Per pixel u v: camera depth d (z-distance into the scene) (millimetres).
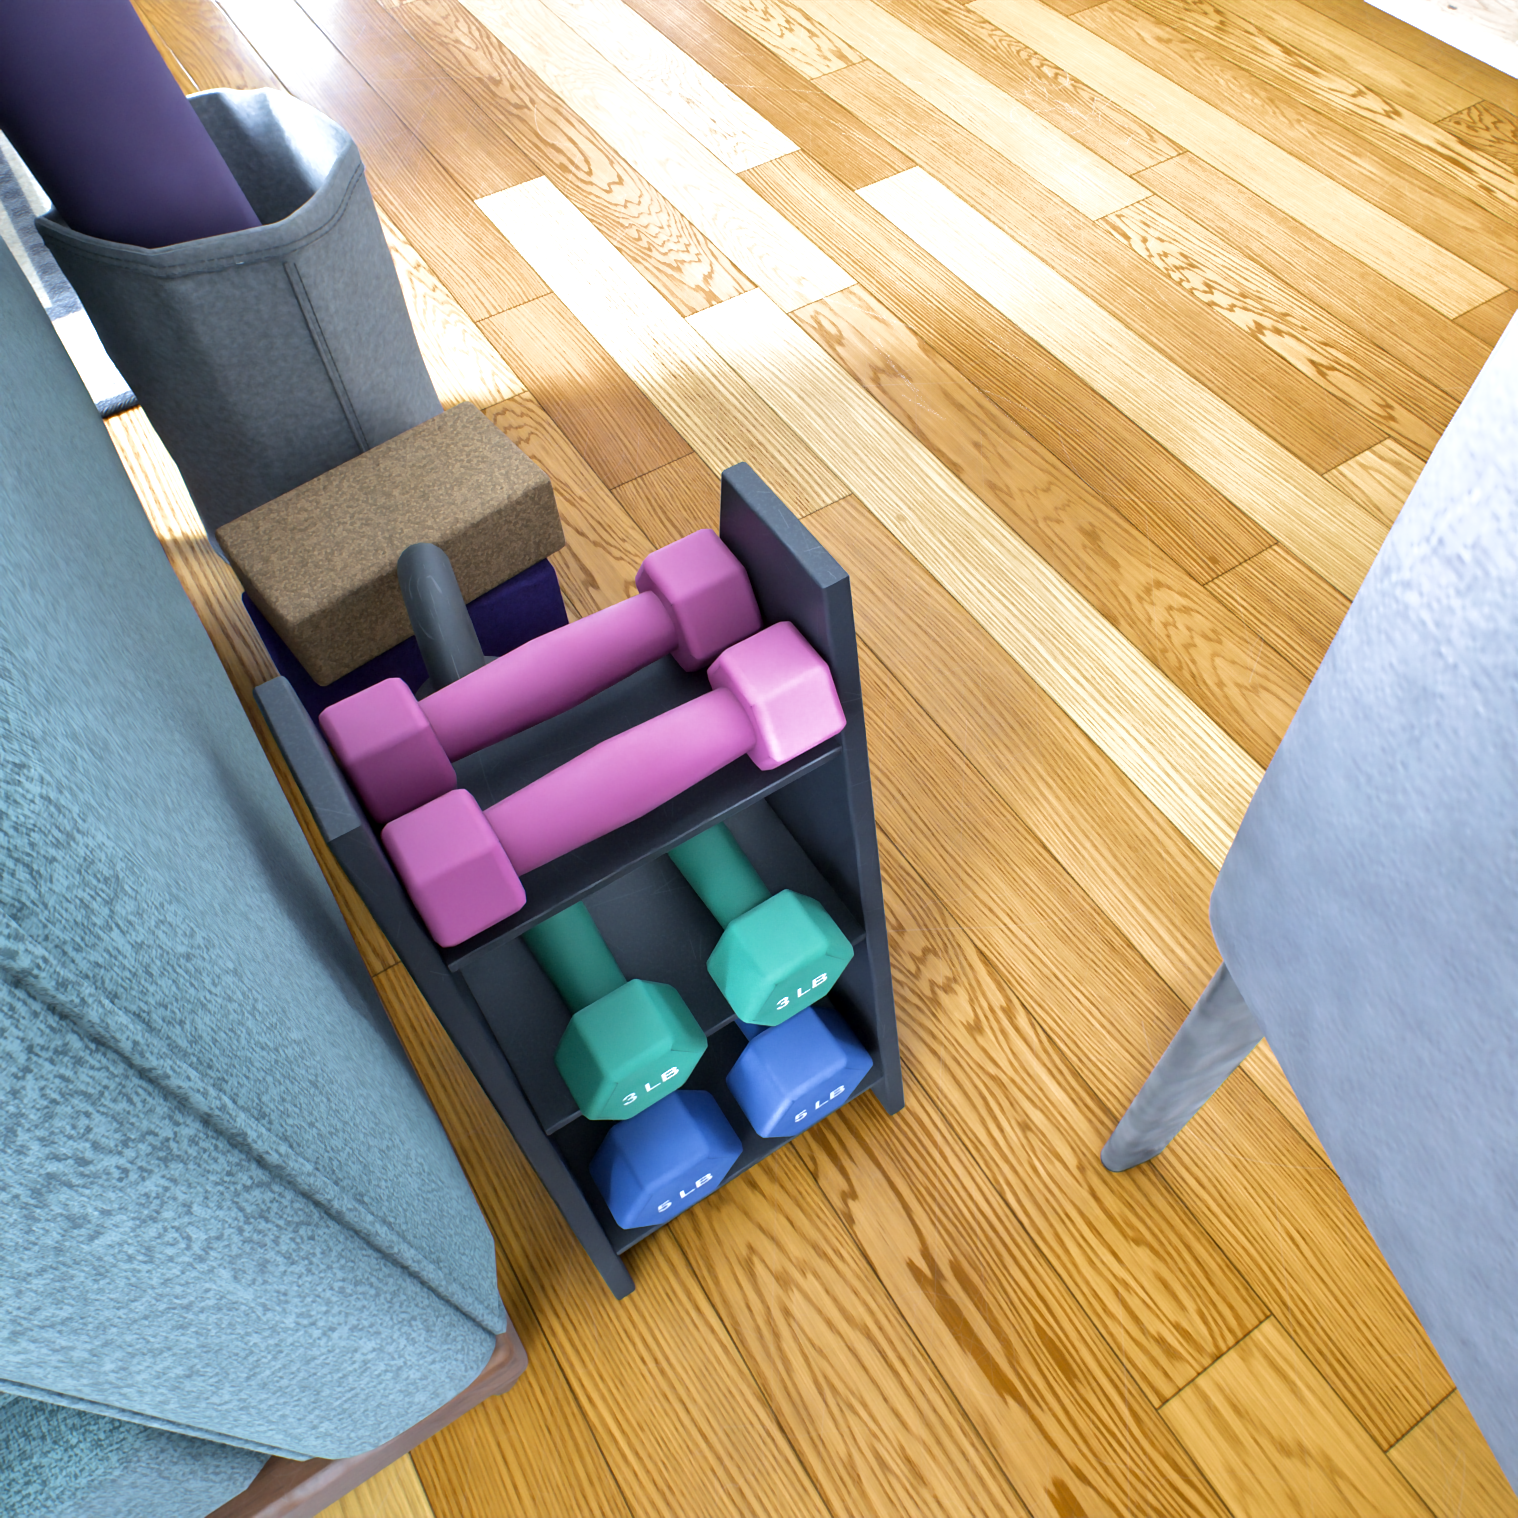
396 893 400
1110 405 1069
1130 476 1019
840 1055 625
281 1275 296
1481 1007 304
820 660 450
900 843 825
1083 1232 682
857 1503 612
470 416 869
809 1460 623
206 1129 247
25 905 191
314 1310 321
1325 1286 664
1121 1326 655
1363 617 317
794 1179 702
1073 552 972
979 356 1110
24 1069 195
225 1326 294
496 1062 482
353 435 868
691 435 1058
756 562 471
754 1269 675
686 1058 516
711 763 451
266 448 845
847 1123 719
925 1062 739
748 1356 650
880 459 1037
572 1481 620
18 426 366
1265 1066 734
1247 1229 682
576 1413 637
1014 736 873
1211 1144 708
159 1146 233
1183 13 1459
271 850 427
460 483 830
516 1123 514
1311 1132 711
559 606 909
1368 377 1083
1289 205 1233
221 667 633
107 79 657
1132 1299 662
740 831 614
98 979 210
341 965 441
